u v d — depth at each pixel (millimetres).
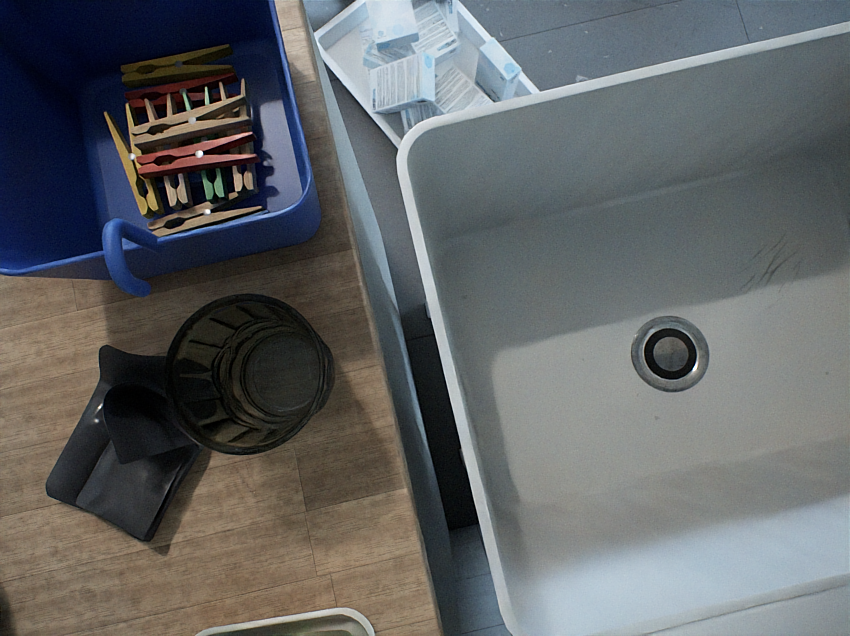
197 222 411
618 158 636
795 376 752
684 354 754
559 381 756
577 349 760
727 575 467
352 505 403
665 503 655
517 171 604
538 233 777
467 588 927
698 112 565
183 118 398
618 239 774
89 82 430
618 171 676
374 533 401
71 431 411
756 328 759
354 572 398
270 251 423
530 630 439
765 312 761
